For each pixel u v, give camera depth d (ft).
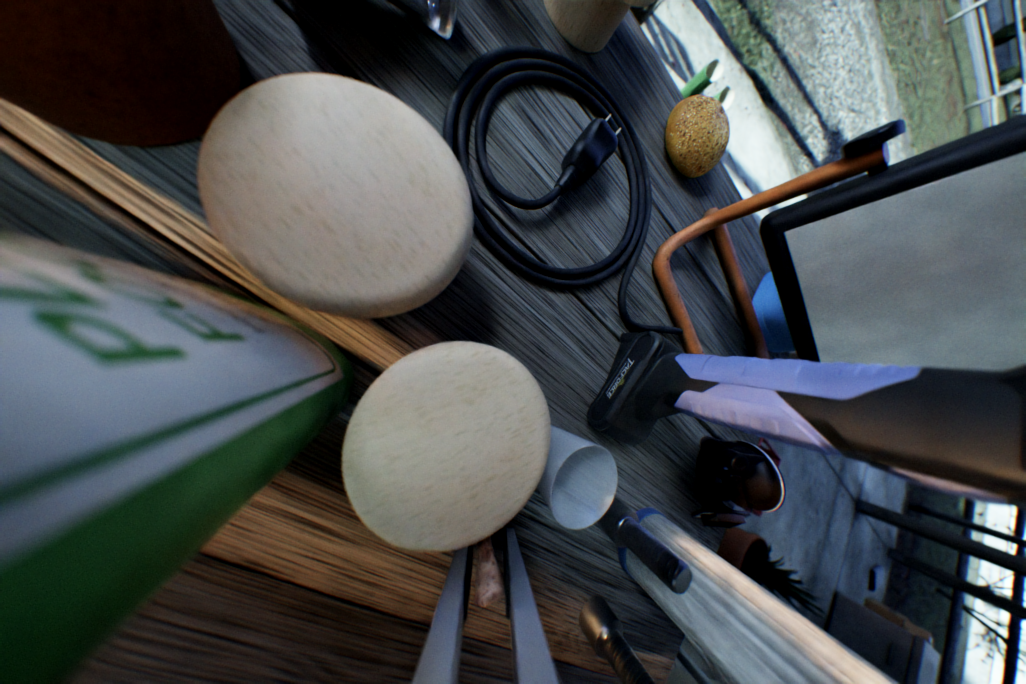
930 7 16.764
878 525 10.252
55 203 0.312
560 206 0.621
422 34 0.495
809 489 7.460
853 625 7.716
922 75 15.023
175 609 0.298
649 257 0.743
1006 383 0.219
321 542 0.429
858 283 0.490
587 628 0.610
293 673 0.316
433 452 0.313
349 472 0.286
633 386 0.572
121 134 0.315
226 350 0.182
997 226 0.357
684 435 0.803
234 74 0.365
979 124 26.281
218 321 0.210
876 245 0.450
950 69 19.692
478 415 0.336
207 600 0.324
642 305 0.730
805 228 0.502
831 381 0.320
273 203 0.254
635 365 0.585
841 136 8.755
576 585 0.638
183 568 0.336
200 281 0.370
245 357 0.194
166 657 0.262
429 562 0.498
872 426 0.275
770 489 0.692
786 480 6.862
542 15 0.604
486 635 0.544
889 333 0.495
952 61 20.254
